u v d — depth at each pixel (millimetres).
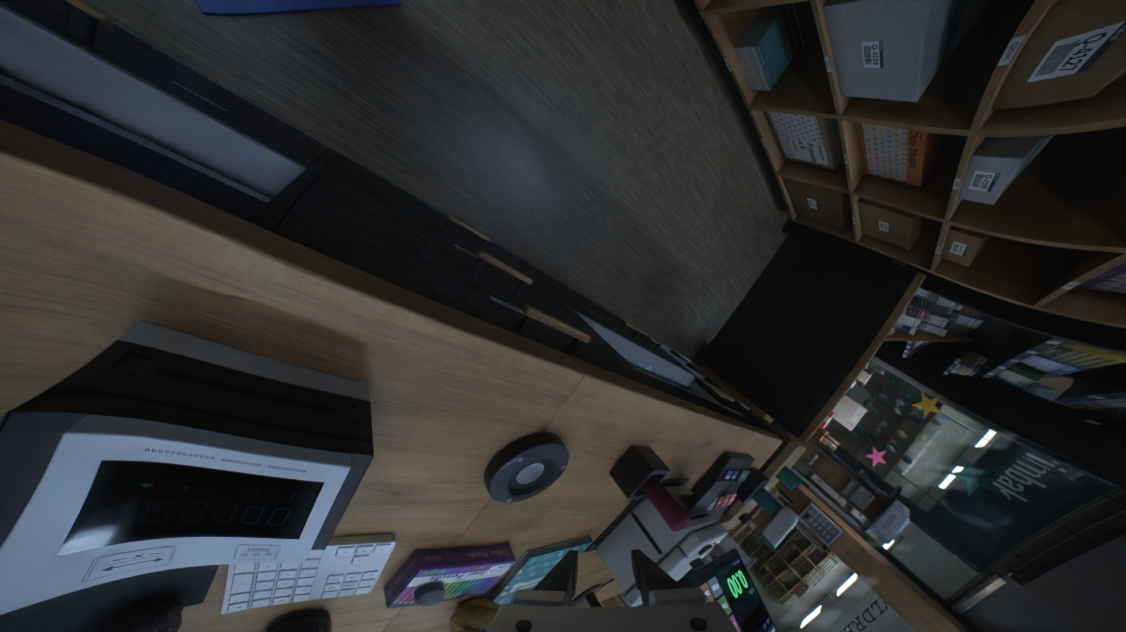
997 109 704
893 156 1081
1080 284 982
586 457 431
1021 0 751
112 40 380
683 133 1371
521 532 454
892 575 2272
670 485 638
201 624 258
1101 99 613
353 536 297
